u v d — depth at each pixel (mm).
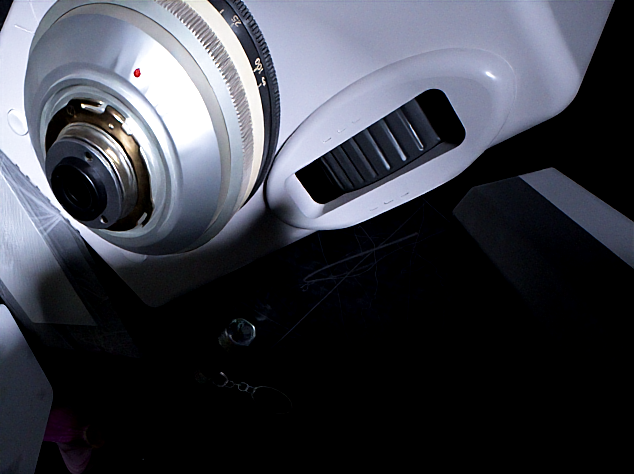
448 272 64
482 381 56
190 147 119
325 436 339
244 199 138
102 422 504
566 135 153
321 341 273
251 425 378
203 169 122
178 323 328
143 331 357
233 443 414
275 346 296
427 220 194
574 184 51
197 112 114
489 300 51
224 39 111
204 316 309
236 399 361
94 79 117
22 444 84
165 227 139
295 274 248
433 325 229
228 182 128
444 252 200
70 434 472
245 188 132
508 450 51
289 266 246
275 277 256
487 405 55
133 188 129
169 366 375
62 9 120
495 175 171
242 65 114
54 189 135
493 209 53
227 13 113
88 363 441
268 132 128
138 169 125
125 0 111
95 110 120
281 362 304
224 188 128
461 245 58
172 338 345
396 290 225
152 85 112
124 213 136
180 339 341
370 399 288
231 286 277
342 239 220
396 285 223
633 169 151
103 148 122
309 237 228
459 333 62
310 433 345
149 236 143
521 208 51
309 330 272
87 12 113
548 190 52
